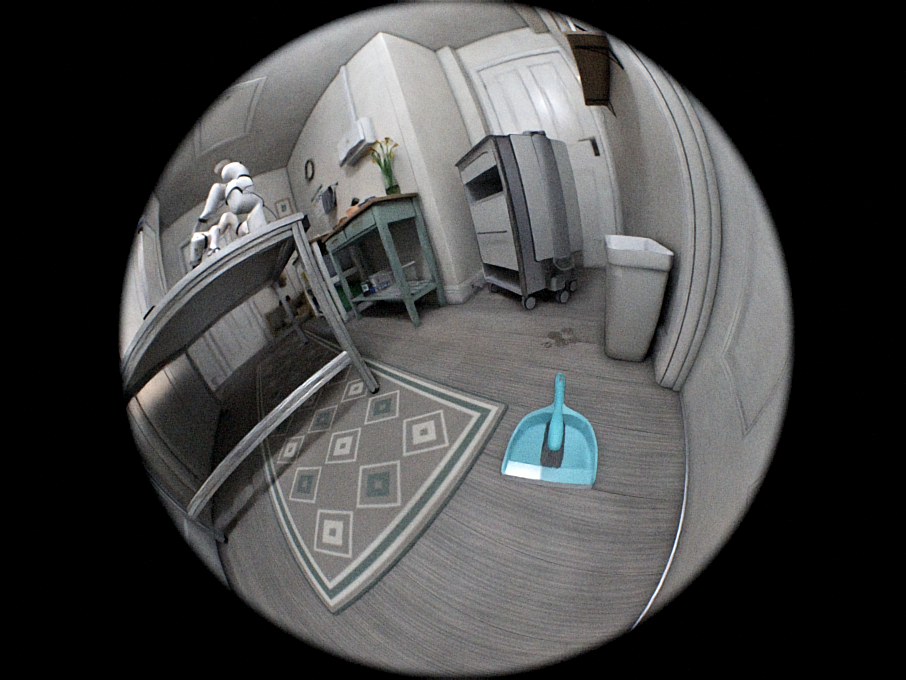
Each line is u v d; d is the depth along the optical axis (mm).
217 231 527
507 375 682
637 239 512
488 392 640
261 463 496
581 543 208
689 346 307
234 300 893
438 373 788
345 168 1162
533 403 554
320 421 682
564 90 568
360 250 1547
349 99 664
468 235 1301
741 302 102
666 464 242
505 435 493
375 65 416
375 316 1610
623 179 719
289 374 1136
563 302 995
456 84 796
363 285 1493
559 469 359
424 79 635
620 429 383
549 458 365
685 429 270
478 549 263
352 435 596
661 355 421
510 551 245
